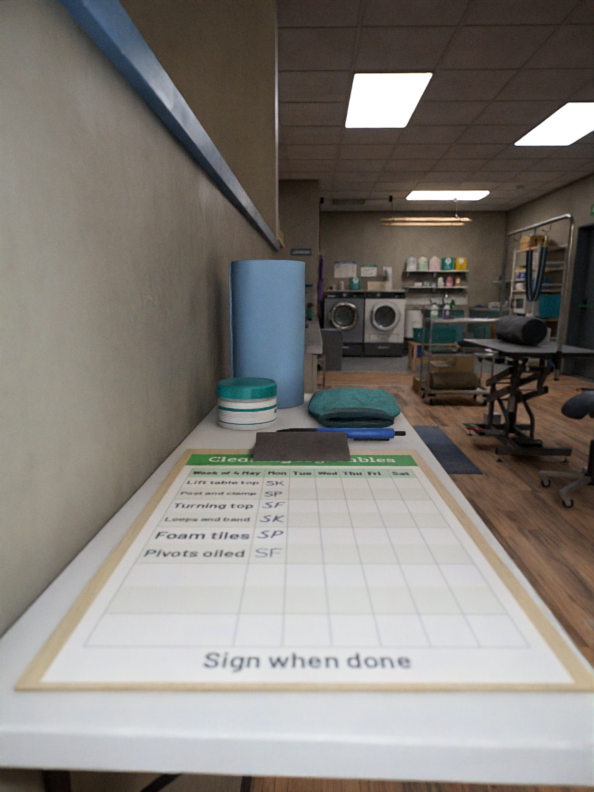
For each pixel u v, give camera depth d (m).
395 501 0.380
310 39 3.278
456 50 3.414
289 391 0.710
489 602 0.254
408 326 9.712
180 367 0.541
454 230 9.728
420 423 4.503
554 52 3.436
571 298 7.222
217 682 0.201
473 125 4.879
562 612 1.799
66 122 0.290
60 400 0.286
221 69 1.712
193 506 0.369
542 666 0.210
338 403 0.637
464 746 0.179
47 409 0.272
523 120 4.750
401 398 5.620
